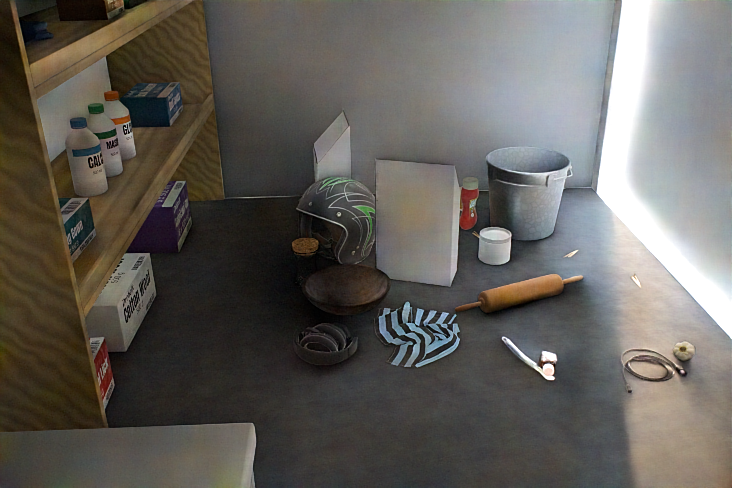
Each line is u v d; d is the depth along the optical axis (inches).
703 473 55.30
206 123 104.17
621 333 73.58
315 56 101.39
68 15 69.34
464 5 99.17
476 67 102.98
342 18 99.27
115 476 22.07
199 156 106.31
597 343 71.97
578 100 105.72
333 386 66.18
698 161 83.13
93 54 53.32
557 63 103.20
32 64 42.69
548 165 97.95
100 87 97.20
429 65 102.59
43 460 22.77
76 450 23.17
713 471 55.48
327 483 54.98
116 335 71.13
